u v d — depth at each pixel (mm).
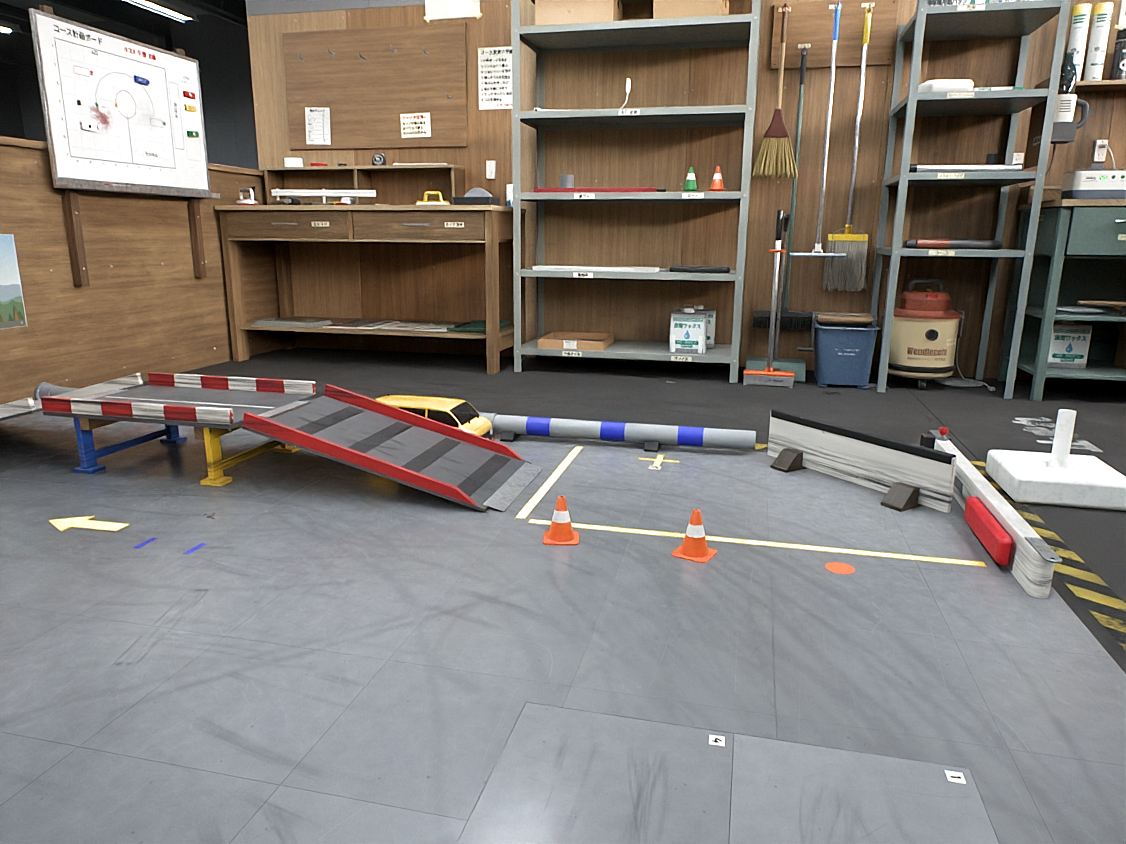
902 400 3283
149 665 1237
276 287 4520
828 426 2196
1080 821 922
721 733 1080
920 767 1014
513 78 3567
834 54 3477
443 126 4131
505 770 1002
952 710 1136
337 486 2116
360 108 4215
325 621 1381
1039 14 3089
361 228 3797
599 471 2268
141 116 3386
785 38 3510
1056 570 1616
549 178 4076
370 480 2169
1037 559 1481
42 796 949
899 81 3564
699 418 2932
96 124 3160
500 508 1940
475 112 4089
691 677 1215
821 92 3684
